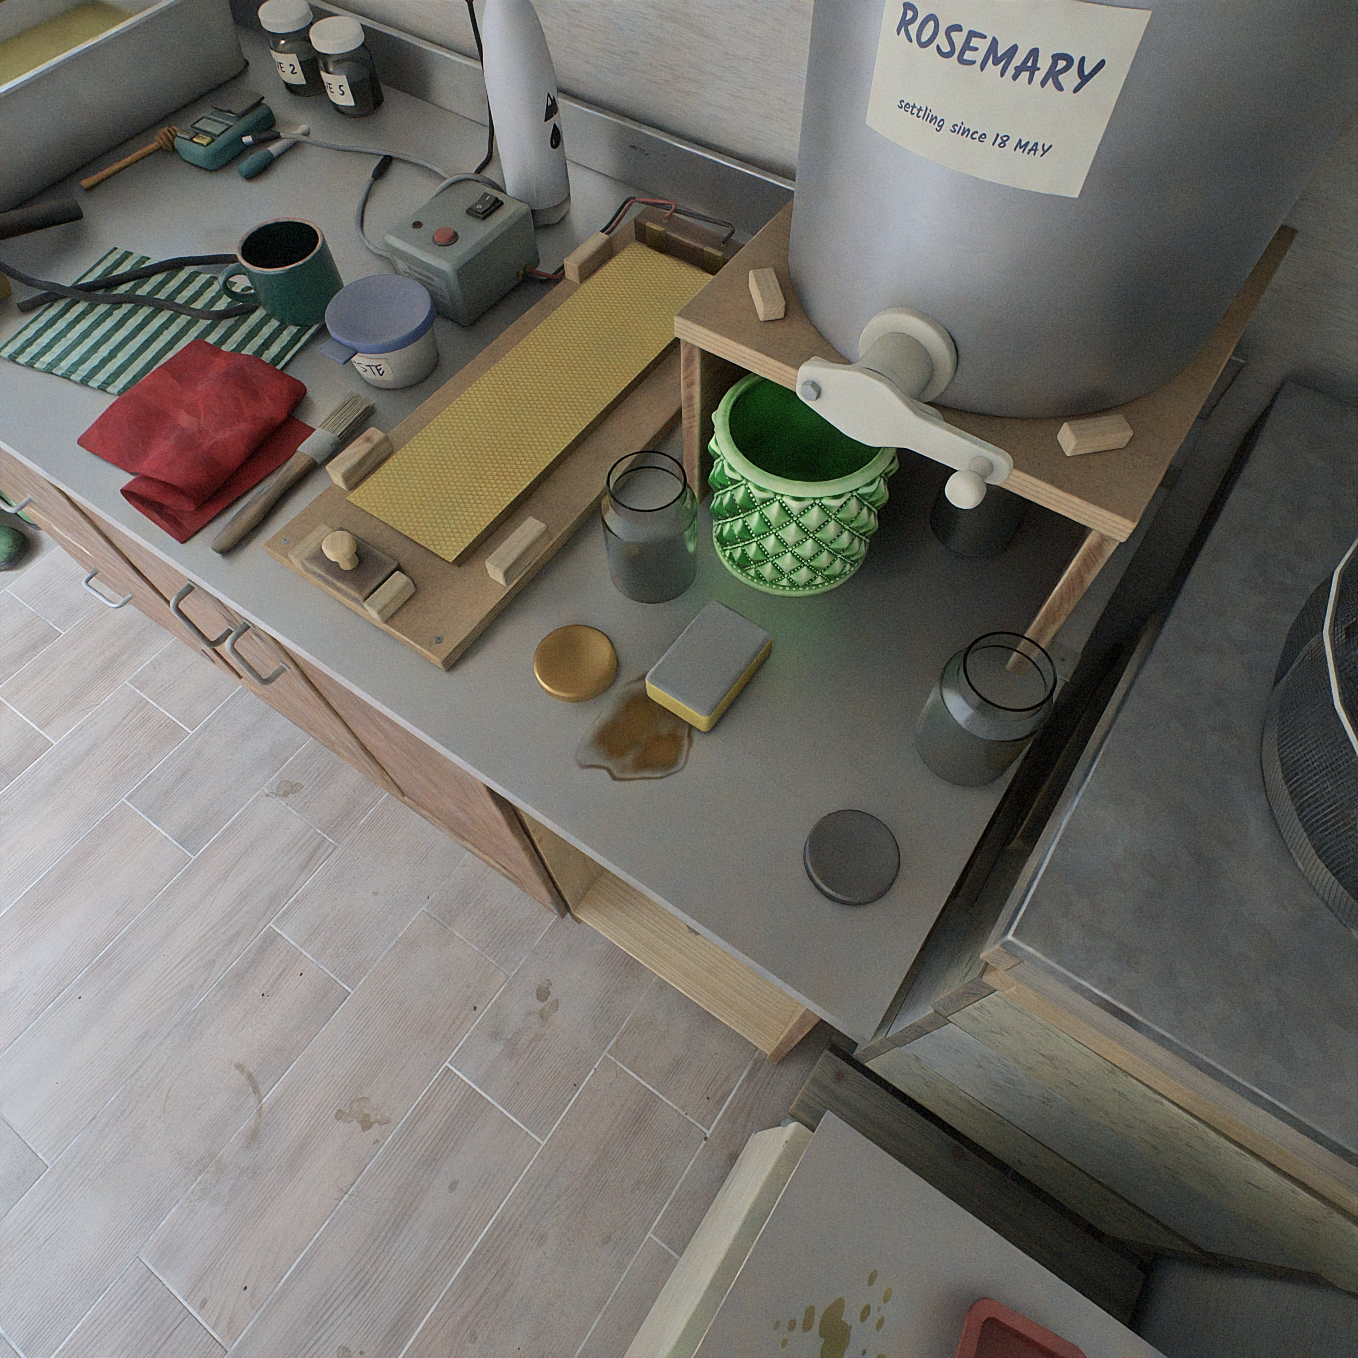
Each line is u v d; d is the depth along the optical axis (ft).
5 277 3.028
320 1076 4.426
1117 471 1.762
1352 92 1.362
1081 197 1.403
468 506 2.447
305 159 3.462
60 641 5.719
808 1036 4.481
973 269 1.564
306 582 2.464
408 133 3.538
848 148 1.584
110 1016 4.582
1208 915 1.707
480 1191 4.170
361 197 3.298
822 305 1.888
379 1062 4.453
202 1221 4.129
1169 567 3.334
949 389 1.797
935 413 1.651
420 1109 4.346
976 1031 2.663
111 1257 4.066
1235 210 1.451
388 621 2.325
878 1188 1.897
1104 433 1.751
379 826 5.067
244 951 4.736
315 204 3.318
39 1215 4.152
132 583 4.516
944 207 1.503
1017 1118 3.205
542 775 2.167
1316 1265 2.374
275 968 4.687
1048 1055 2.420
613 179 3.364
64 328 2.976
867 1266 1.829
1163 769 1.856
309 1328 3.923
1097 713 2.796
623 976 4.639
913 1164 3.945
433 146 3.491
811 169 1.743
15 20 3.897
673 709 2.207
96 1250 4.080
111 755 5.314
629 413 2.681
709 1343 1.771
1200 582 2.087
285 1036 4.521
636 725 2.228
